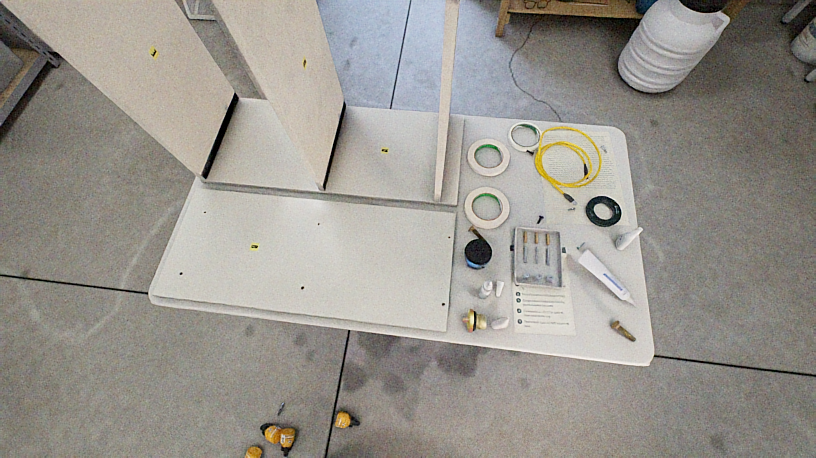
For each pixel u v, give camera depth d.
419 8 2.148
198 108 0.903
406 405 1.301
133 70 0.710
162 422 1.305
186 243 0.888
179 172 1.736
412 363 1.357
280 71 0.631
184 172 1.735
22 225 1.648
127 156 1.784
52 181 1.739
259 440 1.272
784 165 1.643
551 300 0.818
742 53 1.922
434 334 0.798
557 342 0.783
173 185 1.707
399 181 0.939
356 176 0.949
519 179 0.948
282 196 0.933
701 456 1.210
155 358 1.394
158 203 1.671
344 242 0.875
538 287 0.831
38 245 1.605
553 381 1.316
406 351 1.375
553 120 1.786
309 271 0.849
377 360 1.365
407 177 0.943
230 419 1.301
